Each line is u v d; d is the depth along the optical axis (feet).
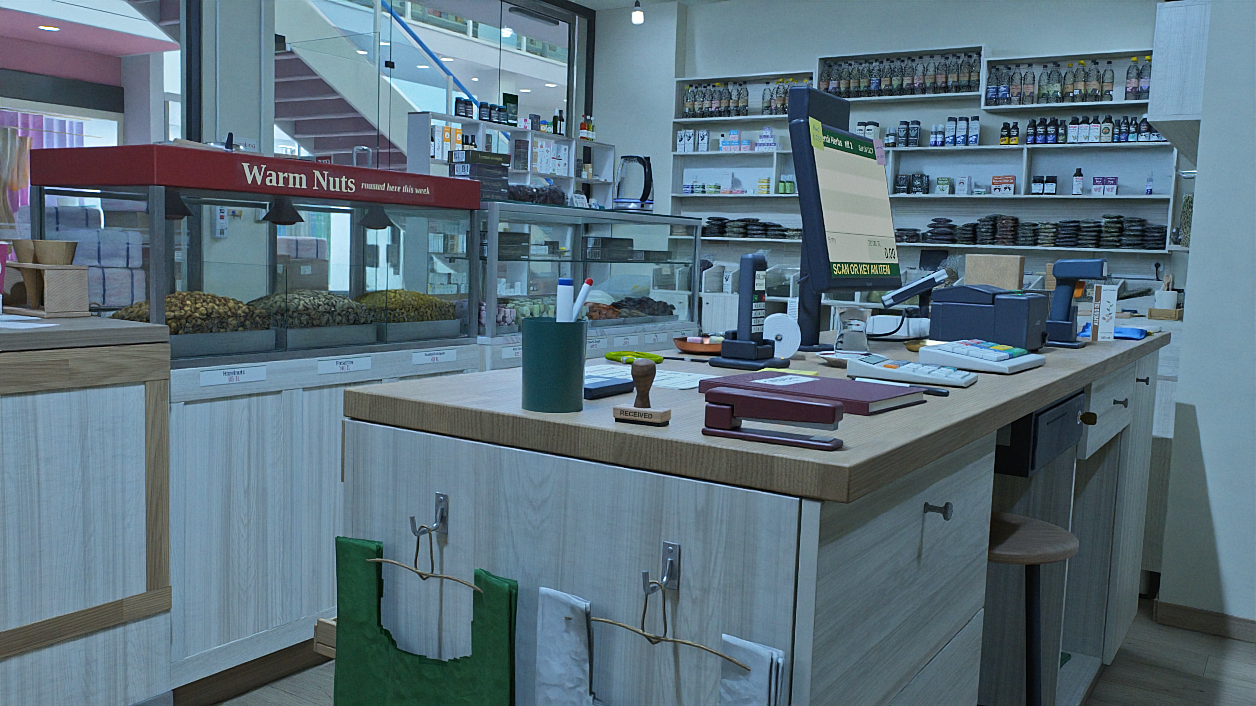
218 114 20.214
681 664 3.177
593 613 3.348
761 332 5.192
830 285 5.565
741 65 28.597
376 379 8.791
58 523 6.480
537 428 3.429
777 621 2.989
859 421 3.598
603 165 30.424
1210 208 10.066
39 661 6.452
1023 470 4.989
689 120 28.841
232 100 20.499
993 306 6.502
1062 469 6.653
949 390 4.550
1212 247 10.076
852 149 6.091
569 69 30.921
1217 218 10.039
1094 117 23.311
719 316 27.766
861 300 25.737
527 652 3.510
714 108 28.439
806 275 6.174
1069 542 6.060
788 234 27.438
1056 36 24.159
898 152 26.180
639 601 3.248
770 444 3.101
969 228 24.836
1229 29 9.891
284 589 8.160
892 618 3.523
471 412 3.583
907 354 6.186
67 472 6.501
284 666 8.453
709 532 3.095
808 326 6.207
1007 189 24.372
